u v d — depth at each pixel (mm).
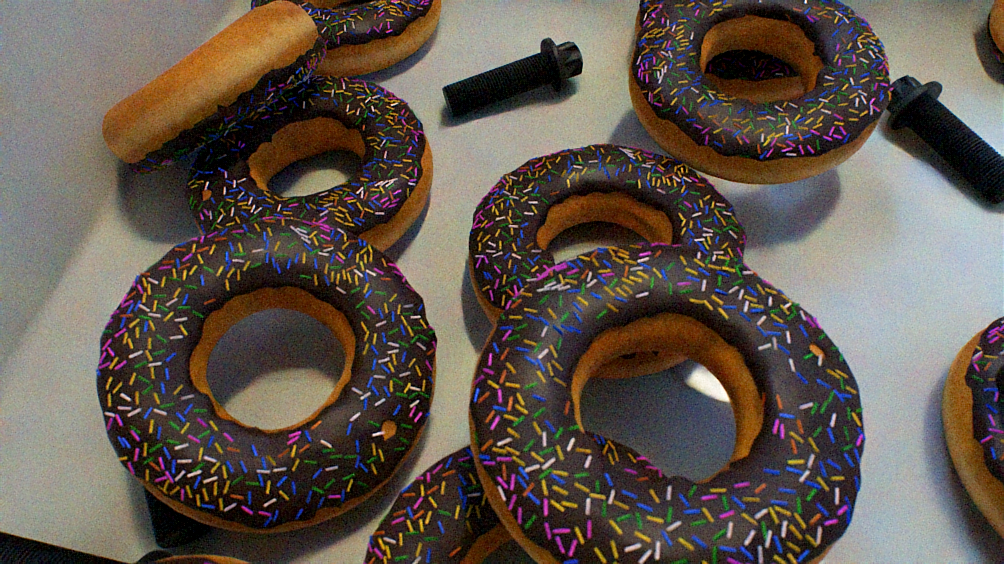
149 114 242
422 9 337
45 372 247
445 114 326
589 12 374
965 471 196
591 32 362
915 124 293
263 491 183
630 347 189
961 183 287
